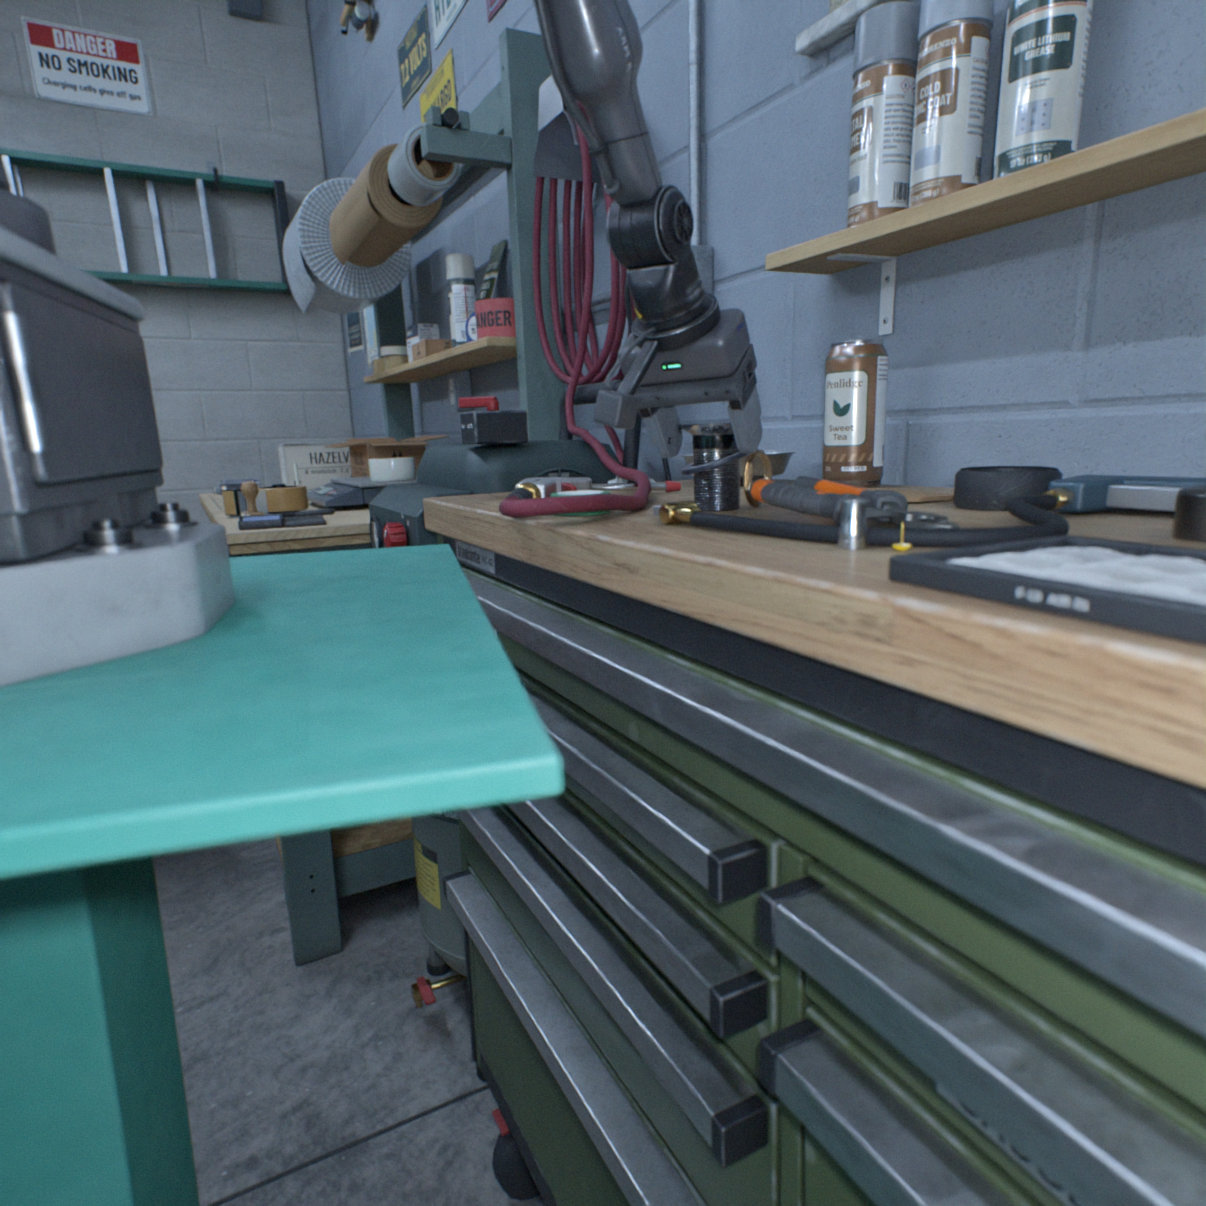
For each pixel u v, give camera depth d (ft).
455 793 0.758
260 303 11.571
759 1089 1.710
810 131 3.407
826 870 1.451
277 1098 4.323
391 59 8.296
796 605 1.340
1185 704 0.837
